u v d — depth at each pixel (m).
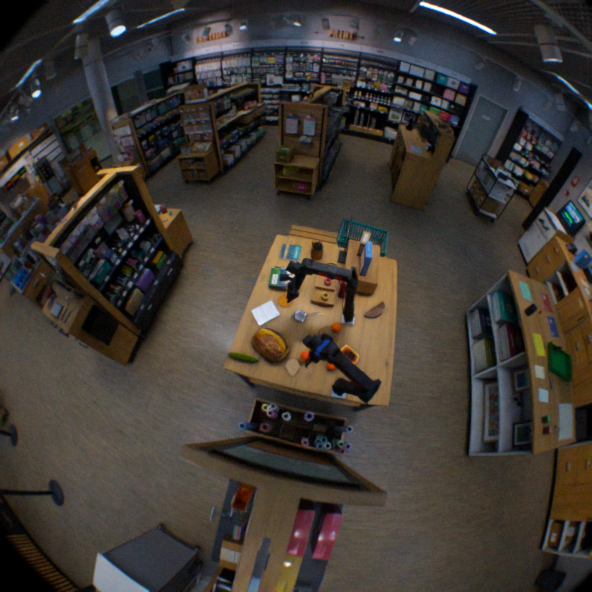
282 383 1.270
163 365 1.921
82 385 1.613
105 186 1.370
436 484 1.478
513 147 3.796
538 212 3.293
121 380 1.756
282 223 3.046
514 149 4.146
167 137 3.820
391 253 2.901
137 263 1.808
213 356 2.038
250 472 0.512
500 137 4.127
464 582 0.733
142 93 3.953
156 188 3.476
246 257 2.694
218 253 2.702
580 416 1.297
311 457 1.187
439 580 0.828
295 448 1.512
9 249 1.709
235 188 3.458
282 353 1.302
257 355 1.347
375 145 4.855
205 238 2.826
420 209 3.487
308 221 3.100
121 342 1.697
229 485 1.311
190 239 2.649
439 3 1.427
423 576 0.896
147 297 1.927
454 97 3.771
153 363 1.914
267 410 1.119
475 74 3.094
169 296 2.332
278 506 0.463
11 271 1.301
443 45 2.808
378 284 1.691
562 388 1.100
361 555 1.112
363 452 1.673
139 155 3.248
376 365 1.364
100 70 2.061
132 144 3.040
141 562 0.510
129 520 0.990
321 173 3.329
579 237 2.140
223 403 1.816
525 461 1.470
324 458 1.251
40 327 1.813
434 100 3.861
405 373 2.081
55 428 1.233
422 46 3.012
